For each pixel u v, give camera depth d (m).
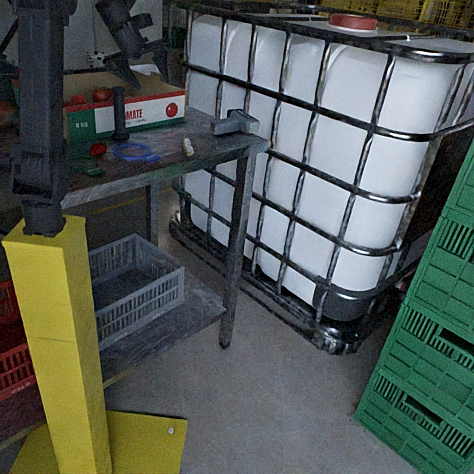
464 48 1.523
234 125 1.248
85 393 0.897
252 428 1.426
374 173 1.336
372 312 1.799
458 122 1.399
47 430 1.339
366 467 1.349
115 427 1.369
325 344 1.701
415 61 1.217
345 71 1.306
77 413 0.930
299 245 1.670
